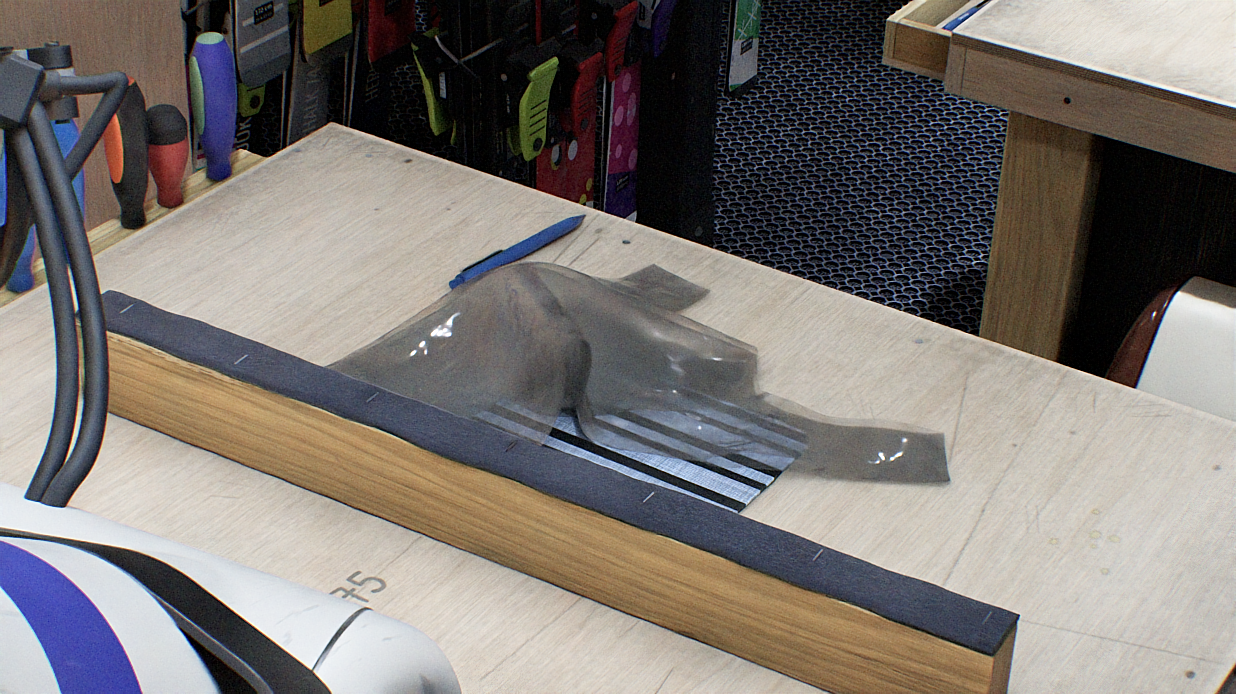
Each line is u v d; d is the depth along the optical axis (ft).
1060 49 7.000
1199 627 4.093
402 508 4.255
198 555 1.662
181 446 4.488
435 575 4.156
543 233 5.210
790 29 13.959
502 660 3.955
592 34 10.174
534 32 9.736
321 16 9.727
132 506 4.311
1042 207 7.441
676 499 4.002
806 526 4.321
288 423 4.313
